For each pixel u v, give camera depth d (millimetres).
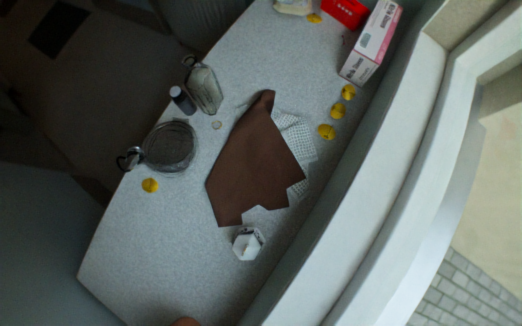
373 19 426
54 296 383
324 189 491
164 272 475
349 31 547
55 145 1334
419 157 323
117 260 477
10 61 1462
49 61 1433
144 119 1349
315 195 496
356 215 325
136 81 1384
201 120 517
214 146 509
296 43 541
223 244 484
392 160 334
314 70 531
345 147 508
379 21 426
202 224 489
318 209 437
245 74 530
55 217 651
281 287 343
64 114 1364
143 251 481
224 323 461
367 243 320
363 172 332
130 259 478
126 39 1431
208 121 516
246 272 476
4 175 561
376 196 328
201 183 499
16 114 1161
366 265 302
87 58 1420
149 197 496
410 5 464
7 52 1483
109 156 1322
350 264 316
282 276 380
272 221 489
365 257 318
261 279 474
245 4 838
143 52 1412
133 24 1449
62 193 826
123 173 1309
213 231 487
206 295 470
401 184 330
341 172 431
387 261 285
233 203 484
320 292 312
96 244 481
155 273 475
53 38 1461
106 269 474
